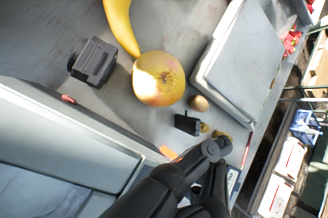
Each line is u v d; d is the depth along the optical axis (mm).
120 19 238
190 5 345
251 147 516
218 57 301
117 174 149
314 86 1691
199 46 368
